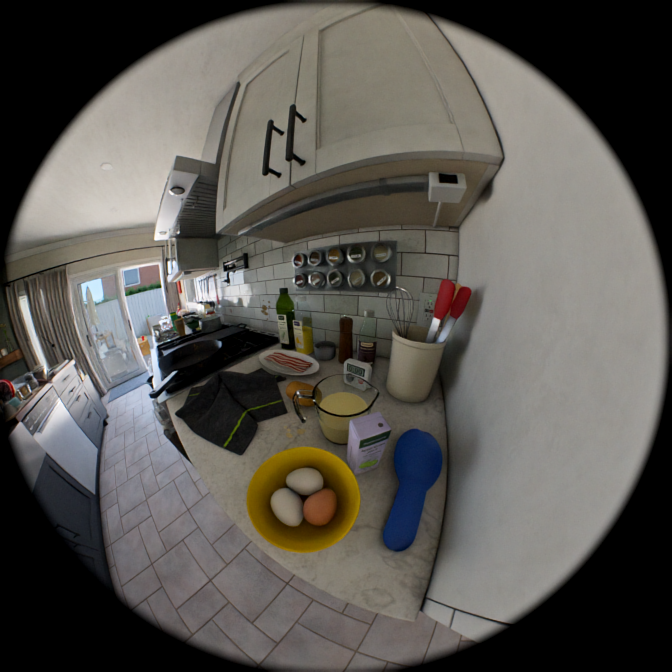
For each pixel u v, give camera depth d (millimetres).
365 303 561
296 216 362
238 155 239
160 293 4280
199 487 601
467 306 290
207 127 357
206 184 317
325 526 119
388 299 515
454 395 286
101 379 958
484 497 71
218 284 1088
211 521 418
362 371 398
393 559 73
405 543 89
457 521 81
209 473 175
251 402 362
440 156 103
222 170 276
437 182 144
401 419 311
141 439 727
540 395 60
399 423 301
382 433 169
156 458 647
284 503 128
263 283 798
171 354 477
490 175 92
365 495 170
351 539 108
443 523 101
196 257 833
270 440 267
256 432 282
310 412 346
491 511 50
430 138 88
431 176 143
